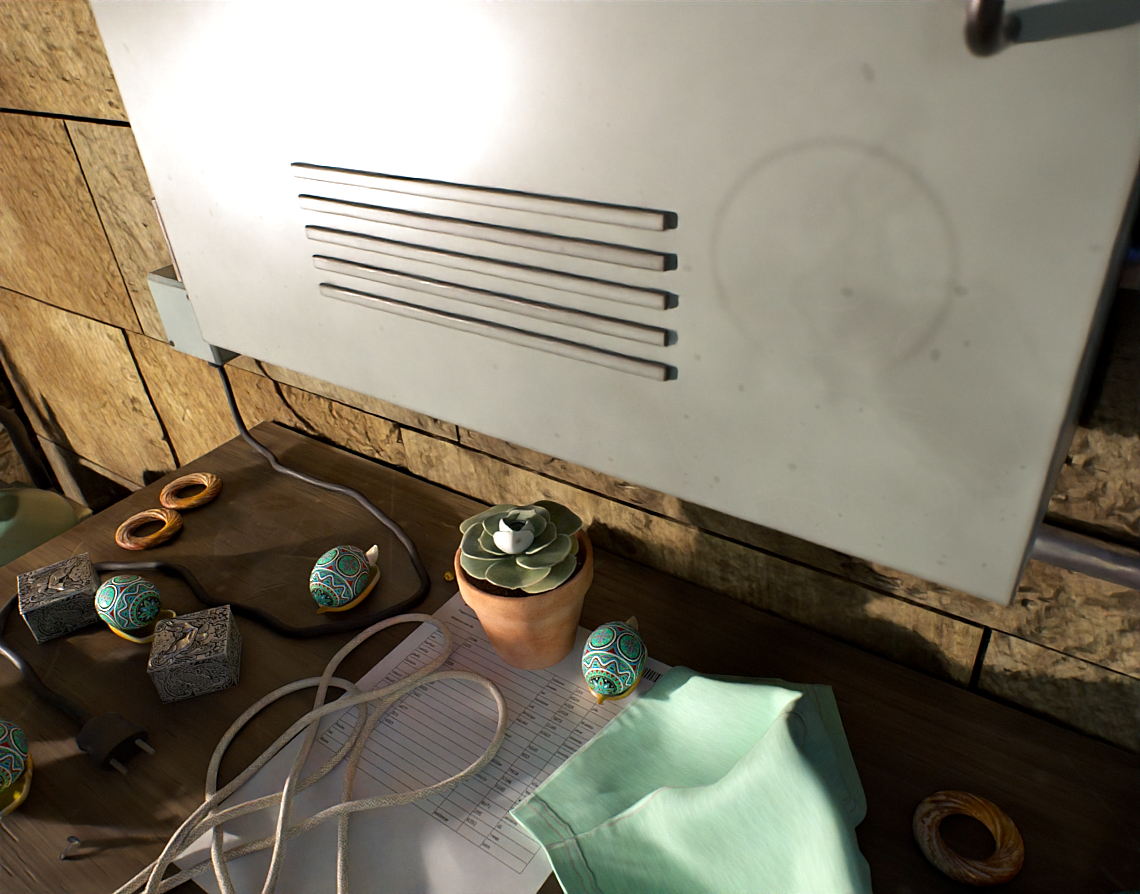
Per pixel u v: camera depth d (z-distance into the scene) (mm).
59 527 1079
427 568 738
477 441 783
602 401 426
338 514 815
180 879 505
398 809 540
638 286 379
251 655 664
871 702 586
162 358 1079
